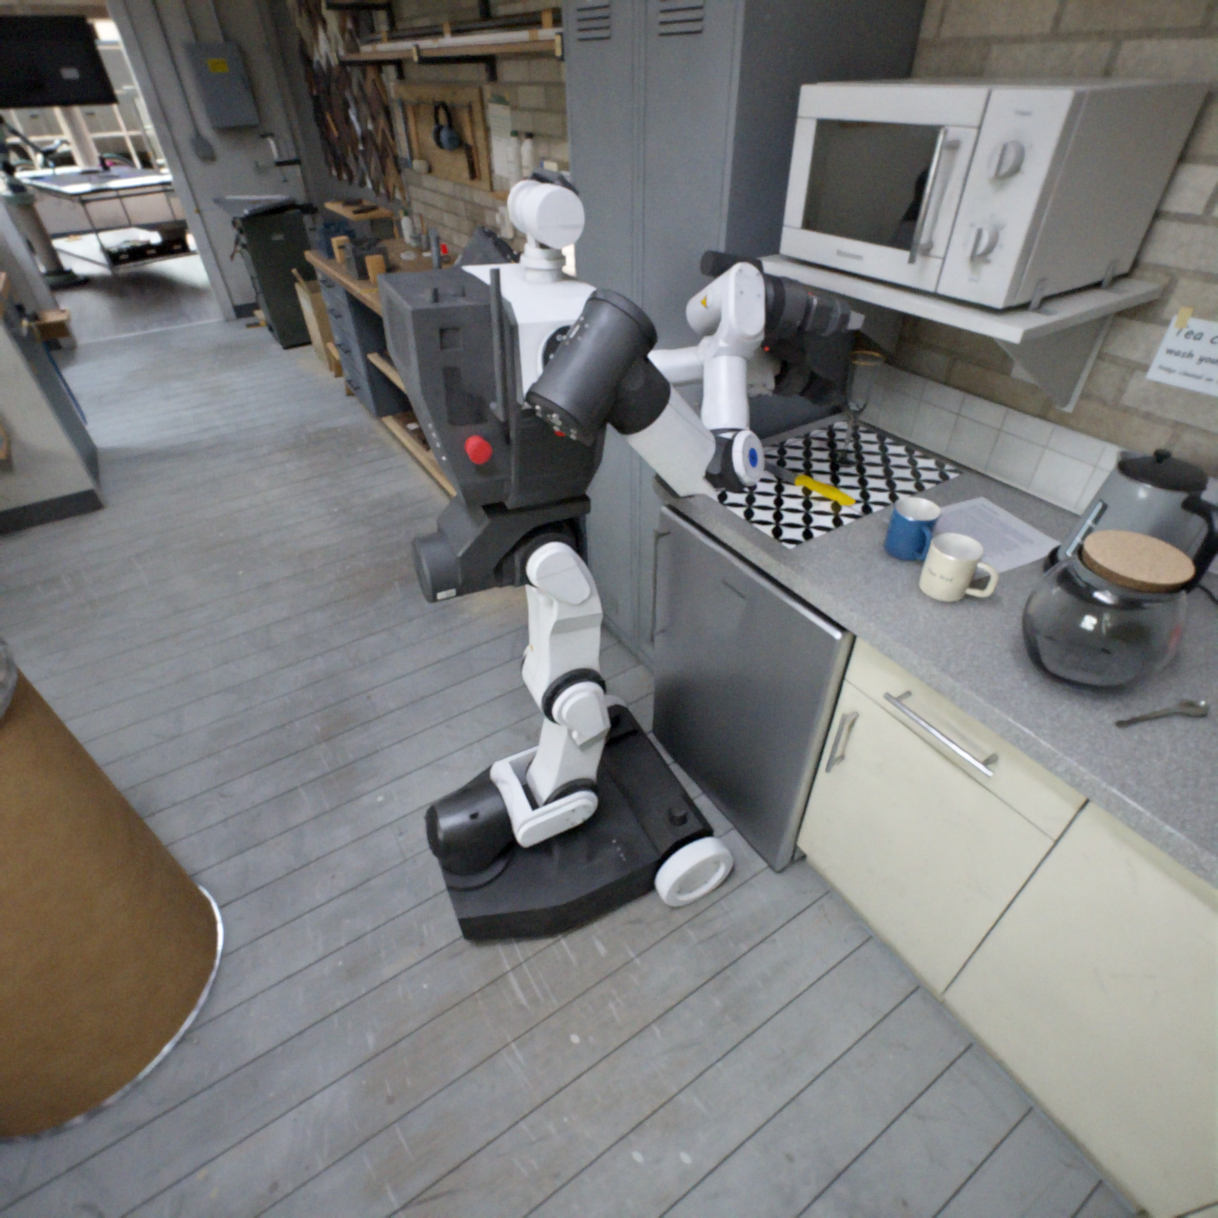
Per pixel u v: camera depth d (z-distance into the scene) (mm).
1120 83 874
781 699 1395
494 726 2136
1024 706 958
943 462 1529
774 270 1284
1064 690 980
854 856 1443
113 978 1276
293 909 1686
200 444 3791
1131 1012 991
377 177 4038
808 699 1317
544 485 997
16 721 1076
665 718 1917
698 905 1672
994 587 1094
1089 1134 1151
